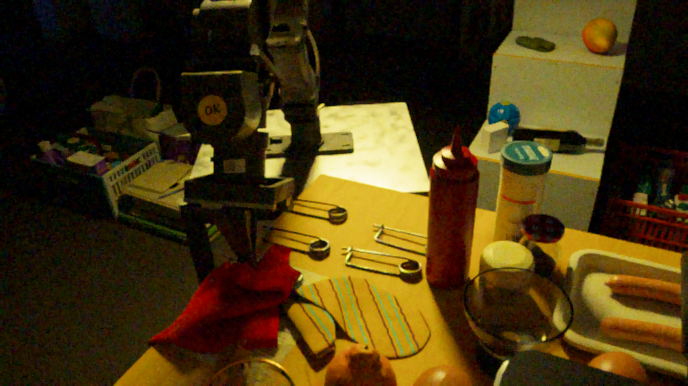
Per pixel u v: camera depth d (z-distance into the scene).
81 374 1.698
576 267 0.656
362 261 0.717
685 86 3.160
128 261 2.162
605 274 0.666
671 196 2.299
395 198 0.836
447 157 0.579
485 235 0.749
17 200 2.594
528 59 1.920
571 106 1.936
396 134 1.124
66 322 1.893
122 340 1.813
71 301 1.982
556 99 1.948
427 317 0.628
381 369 0.494
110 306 1.951
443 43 3.912
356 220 0.794
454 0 3.715
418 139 2.894
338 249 0.740
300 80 0.927
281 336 0.615
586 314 0.613
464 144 2.822
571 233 0.742
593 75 1.846
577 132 1.972
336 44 4.294
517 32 2.172
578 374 0.321
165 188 2.294
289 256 0.722
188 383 0.567
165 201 2.221
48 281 2.083
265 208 0.549
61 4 4.505
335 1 4.128
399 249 0.733
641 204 1.906
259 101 0.526
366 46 4.209
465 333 0.604
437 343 0.595
